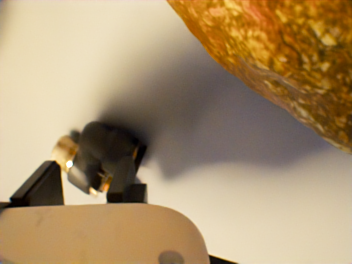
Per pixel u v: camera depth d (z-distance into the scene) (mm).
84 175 188
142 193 143
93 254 68
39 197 135
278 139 159
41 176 143
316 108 76
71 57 180
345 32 56
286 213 177
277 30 66
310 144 155
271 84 81
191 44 153
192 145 178
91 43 171
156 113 177
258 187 176
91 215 82
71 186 231
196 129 173
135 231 75
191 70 158
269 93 88
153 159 193
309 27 60
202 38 95
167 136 182
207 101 163
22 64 194
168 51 158
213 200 191
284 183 169
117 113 186
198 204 197
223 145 172
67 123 204
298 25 61
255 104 155
